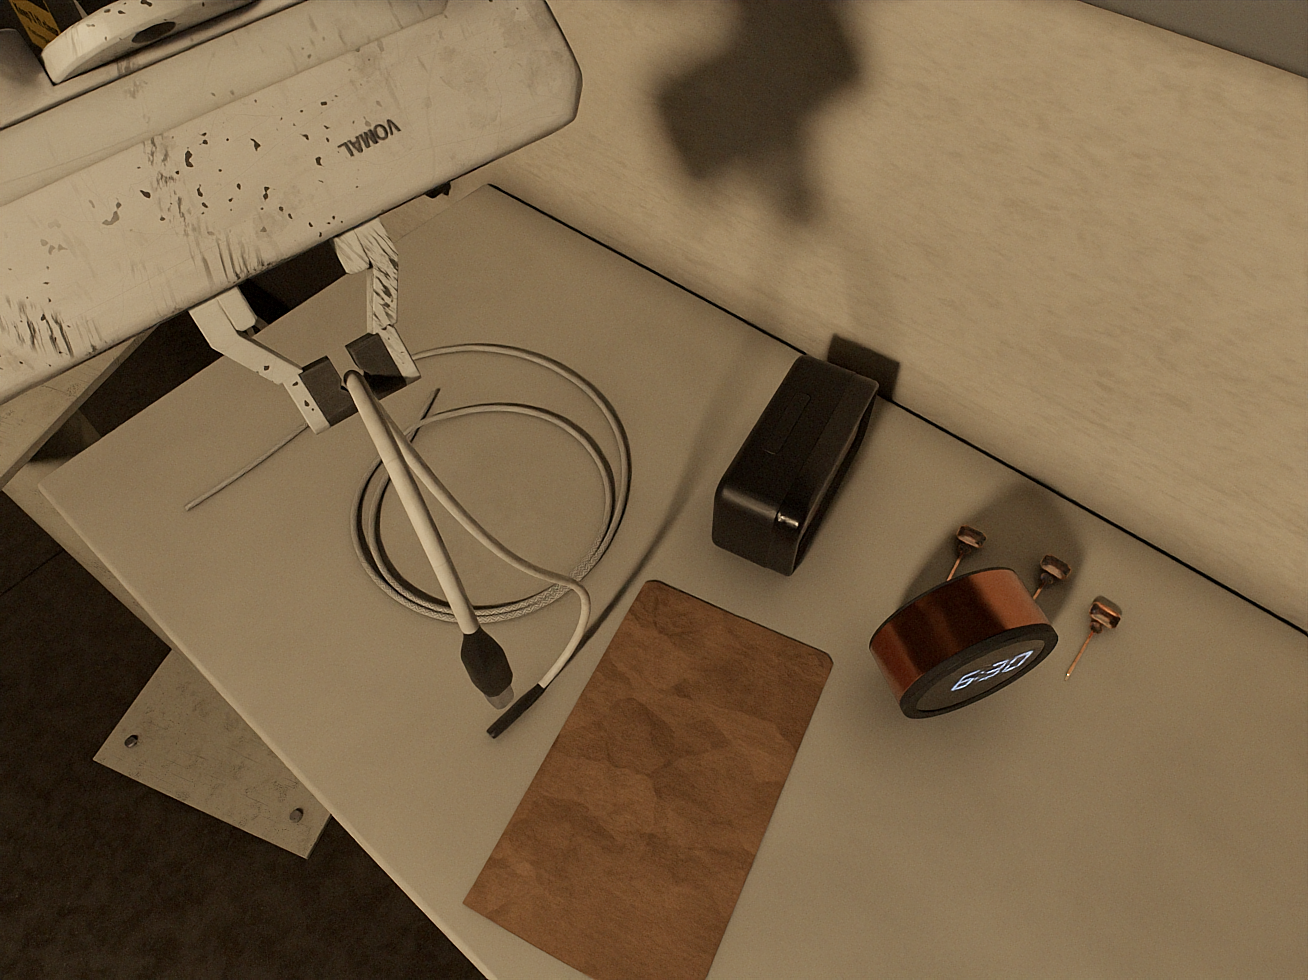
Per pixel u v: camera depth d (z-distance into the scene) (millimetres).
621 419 686
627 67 654
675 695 548
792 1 526
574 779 518
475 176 896
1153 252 478
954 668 463
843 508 632
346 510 639
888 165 558
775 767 519
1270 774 509
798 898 477
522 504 639
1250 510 541
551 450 669
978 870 483
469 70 231
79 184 201
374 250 238
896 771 517
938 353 635
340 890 1331
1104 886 475
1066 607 580
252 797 1406
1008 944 460
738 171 649
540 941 465
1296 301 442
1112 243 491
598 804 509
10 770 1447
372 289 243
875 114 540
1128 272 496
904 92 517
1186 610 576
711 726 536
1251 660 553
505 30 233
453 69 229
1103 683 547
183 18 195
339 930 1296
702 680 554
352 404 246
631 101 675
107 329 210
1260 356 474
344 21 219
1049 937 461
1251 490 532
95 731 1488
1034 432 622
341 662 567
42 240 200
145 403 1949
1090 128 457
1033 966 453
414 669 563
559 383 710
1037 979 449
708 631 574
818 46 535
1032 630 464
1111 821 496
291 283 1521
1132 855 485
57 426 780
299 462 667
